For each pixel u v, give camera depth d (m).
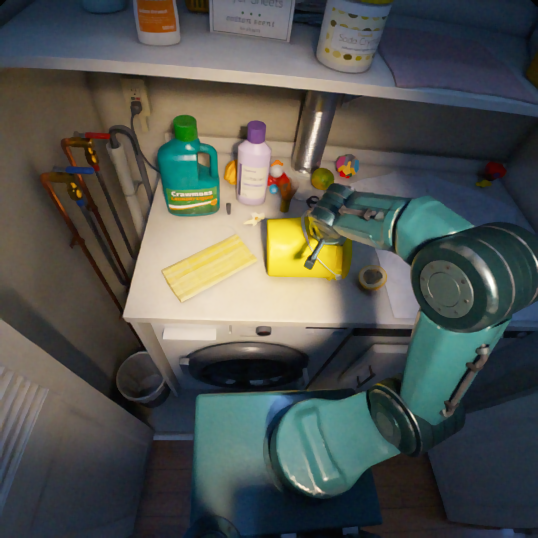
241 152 0.860
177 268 0.832
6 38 0.525
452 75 0.604
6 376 0.467
